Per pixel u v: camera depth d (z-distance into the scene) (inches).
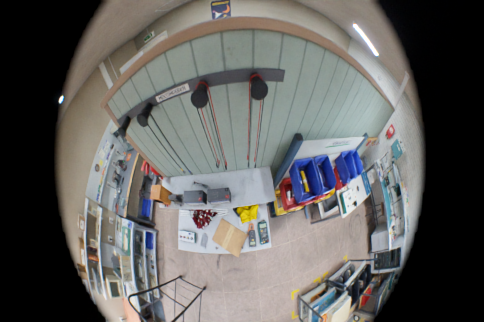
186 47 9.01
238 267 53.08
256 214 39.00
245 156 28.10
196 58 10.38
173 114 15.92
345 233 50.49
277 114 18.70
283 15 52.31
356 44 37.75
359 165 22.15
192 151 24.20
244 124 20.00
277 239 59.46
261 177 31.42
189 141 21.57
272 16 54.63
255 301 41.26
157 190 24.23
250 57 11.25
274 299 40.52
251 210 38.22
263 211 39.47
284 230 61.53
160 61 9.09
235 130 20.93
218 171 32.76
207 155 26.06
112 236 27.12
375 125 19.57
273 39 9.38
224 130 20.59
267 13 52.99
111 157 38.64
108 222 27.20
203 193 27.04
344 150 24.01
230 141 23.16
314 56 10.15
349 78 10.86
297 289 41.16
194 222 35.89
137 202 63.27
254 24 7.76
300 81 13.60
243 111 17.77
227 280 49.08
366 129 21.93
